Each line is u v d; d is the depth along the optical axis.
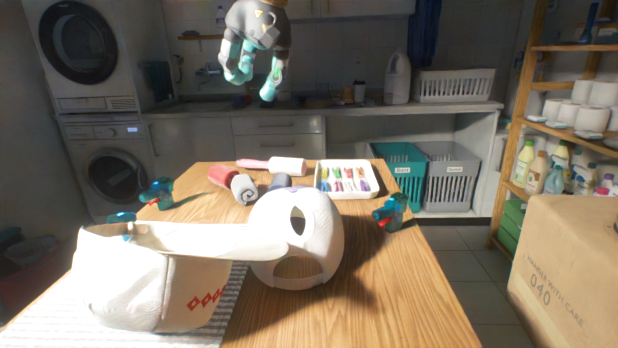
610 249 0.482
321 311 0.439
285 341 0.396
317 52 2.434
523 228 0.687
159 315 0.338
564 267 0.549
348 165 0.967
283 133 2.077
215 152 2.156
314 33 2.385
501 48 2.348
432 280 0.489
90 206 2.433
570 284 0.532
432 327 0.407
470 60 2.391
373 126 2.614
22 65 2.018
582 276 0.505
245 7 0.458
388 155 2.700
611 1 1.500
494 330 1.463
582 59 1.711
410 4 1.972
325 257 0.476
